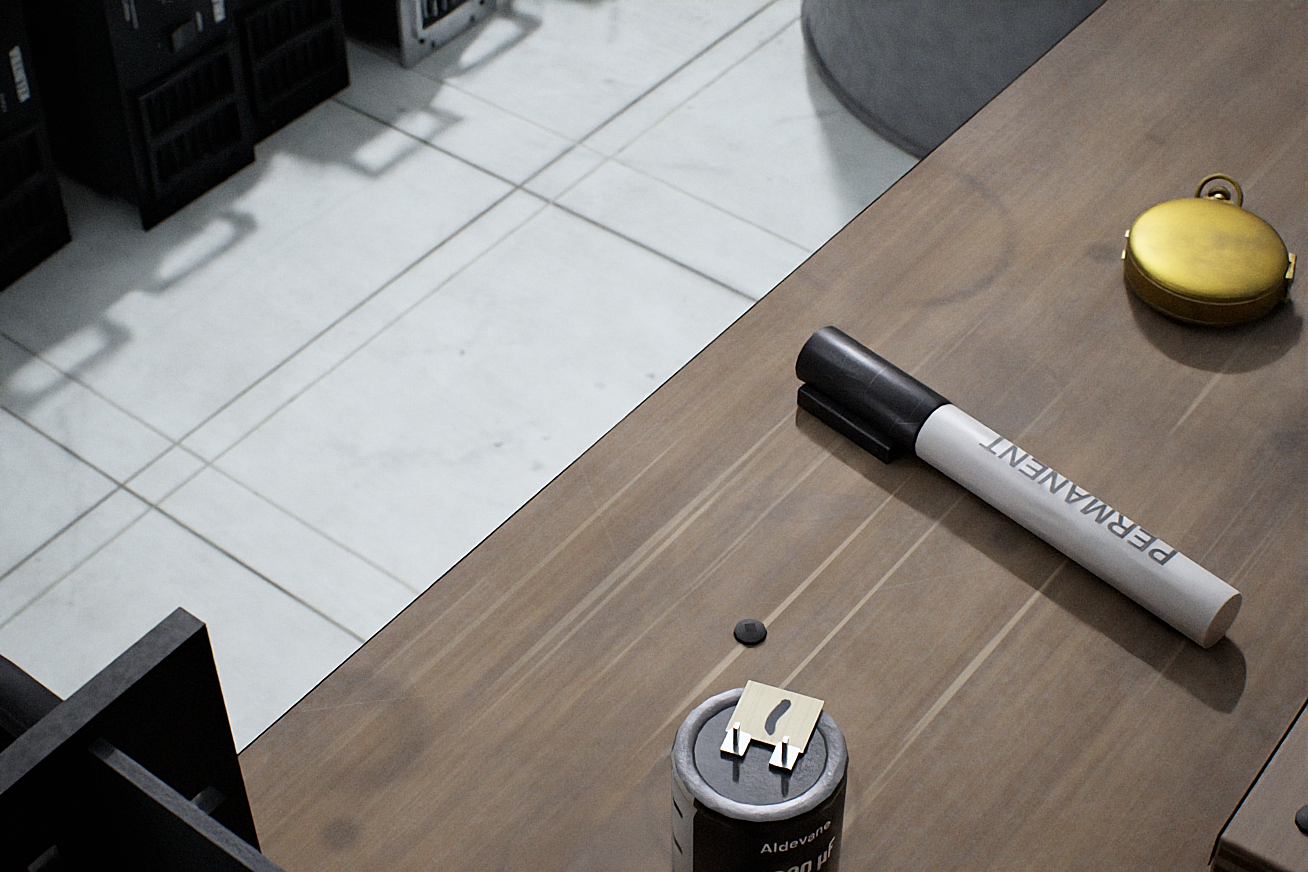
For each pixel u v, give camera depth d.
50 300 1.939
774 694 0.462
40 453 1.795
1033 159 0.687
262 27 2.047
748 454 0.591
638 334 1.902
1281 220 0.666
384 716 0.525
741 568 0.560
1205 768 0.513
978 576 0.558
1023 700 0.529
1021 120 0.703
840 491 0.580
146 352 1.887
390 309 1.927
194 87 1.983
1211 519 0.573
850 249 0.654
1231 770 0.512
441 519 1.741
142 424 1.823
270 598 1.679
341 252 1.985
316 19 2.095
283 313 1.924
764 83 2.179
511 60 2.209
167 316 1.922
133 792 0.341
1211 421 0.600
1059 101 0.711
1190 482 0.583
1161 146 0.693
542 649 0.541
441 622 0.547
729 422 0.600
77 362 1.878
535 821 0.503
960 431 0.572
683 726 0.457
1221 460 0.589
